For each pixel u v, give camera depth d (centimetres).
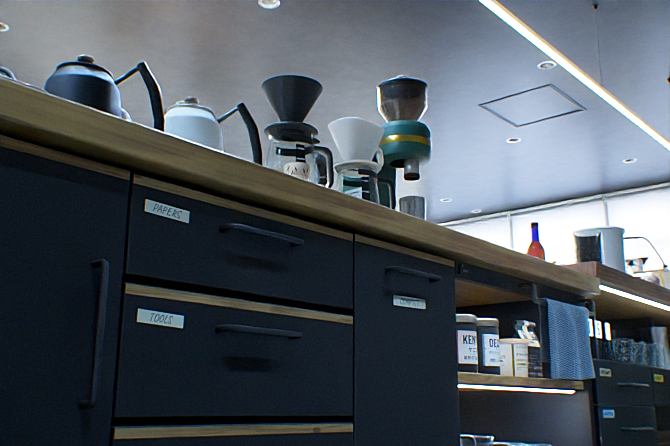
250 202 111.8
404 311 134.6
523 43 387.4
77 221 87.5
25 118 81.7
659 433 239.7
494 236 719.3
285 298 111.9
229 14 360.1
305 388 112.2
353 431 119.5
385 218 129.8
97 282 88.3
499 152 550.4
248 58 404.8
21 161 83.5
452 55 400.4
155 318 93.7
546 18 362.9
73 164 88.2
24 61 410.7
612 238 236.6
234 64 411.9
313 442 111.8
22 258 81.9
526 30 284.3
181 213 99.3
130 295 91.5
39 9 357.4
